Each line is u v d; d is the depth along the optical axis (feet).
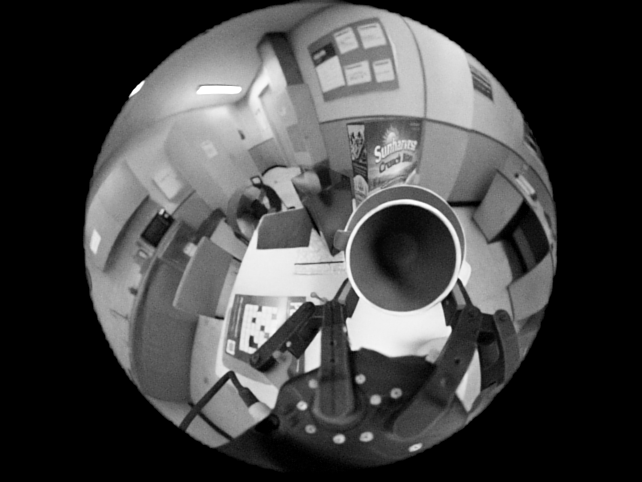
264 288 1.146
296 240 1.413
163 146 2.440
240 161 6.303
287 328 0.215
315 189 0.662
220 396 1.395
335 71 2.045
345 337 0.171
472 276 2.058
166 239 2.628
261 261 1.375
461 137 1.363
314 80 2.740
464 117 0.940
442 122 1.506
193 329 3.015
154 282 1.972
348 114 3.344
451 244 0.172
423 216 0.231
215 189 5.188
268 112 6.618
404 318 0.690
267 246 1.491
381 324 0.720
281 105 3.662
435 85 0.865
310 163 5.663
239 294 1.130
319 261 1.169
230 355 0.721
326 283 1.034
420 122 0.547
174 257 2.895
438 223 0.194
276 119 6.834
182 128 2.297
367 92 2.215
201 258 1.714
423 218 0.241
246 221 3.896
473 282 1.958
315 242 1.321
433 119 1.635
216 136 4.238
